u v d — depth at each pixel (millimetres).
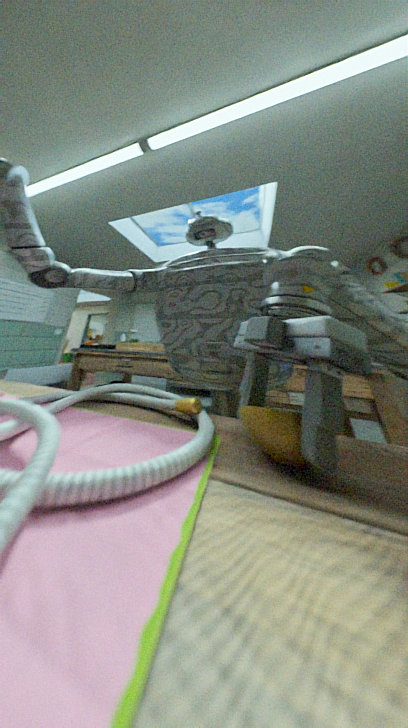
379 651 55
